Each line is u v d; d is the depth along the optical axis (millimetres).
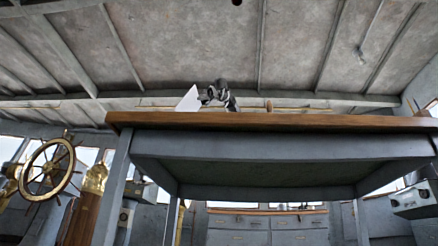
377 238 2117
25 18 1834
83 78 2522
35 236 1722
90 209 2467
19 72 2568
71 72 2565
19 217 2932
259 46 2151
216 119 588
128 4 1760
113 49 2240
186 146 612
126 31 2032
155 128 649
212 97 1071
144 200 2012
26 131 3816
